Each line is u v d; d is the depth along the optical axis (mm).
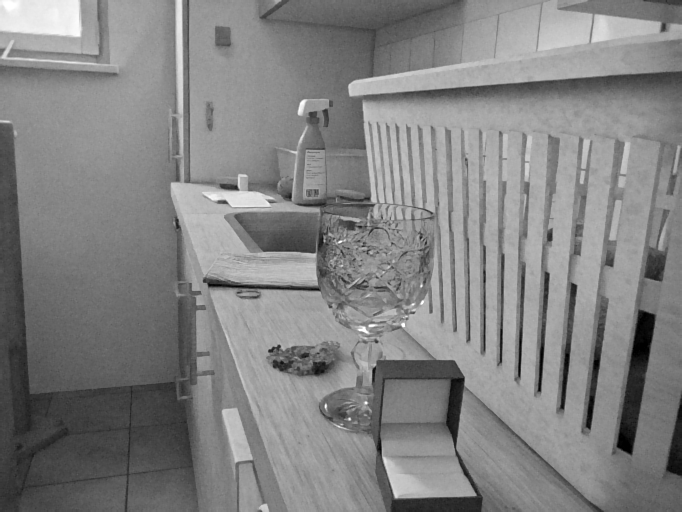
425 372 375
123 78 2238
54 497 1772
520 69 334
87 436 2108
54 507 1728
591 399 397
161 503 1769
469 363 488
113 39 2199
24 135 2182
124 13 2191
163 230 2408
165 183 2369
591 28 1019
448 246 491
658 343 287
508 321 414
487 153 408
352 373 532
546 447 393
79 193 2282
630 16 754
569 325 437
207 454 1304
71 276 2341
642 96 270
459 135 444
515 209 384
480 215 432
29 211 2244
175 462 1978
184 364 2106
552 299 359
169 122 1882
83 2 2198
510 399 430
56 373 2407
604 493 343
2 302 1293
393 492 339
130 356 2482
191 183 1879
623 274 296
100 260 2360
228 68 1860
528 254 377
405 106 540
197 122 1868
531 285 379
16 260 1917
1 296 1288
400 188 578
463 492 340
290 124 1957
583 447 353
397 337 626
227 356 596
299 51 1913
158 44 2249
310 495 357
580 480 361
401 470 358
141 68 2249
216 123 1886
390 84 529
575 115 316
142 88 2266
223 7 1815
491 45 1312
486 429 445
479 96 410
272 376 518
